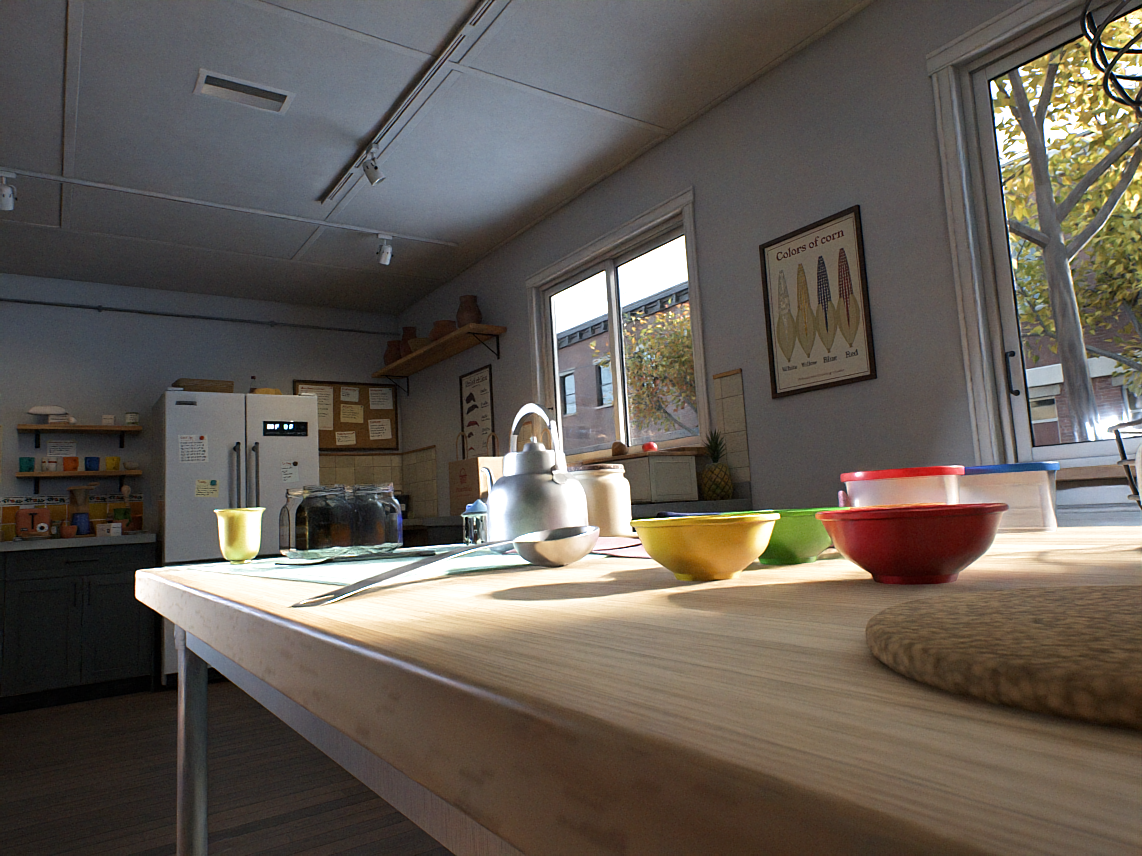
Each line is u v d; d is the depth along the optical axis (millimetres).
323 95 3045
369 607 466
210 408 4721
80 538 4319
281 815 2431
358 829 2283
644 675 235
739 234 3168
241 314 5627
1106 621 229
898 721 174
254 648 493
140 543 4501
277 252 4748
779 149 3001
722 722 180
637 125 3413
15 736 3634
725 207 3237
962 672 190
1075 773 137
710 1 2610
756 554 508
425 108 3173
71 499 4667
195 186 3783
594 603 422
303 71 2878
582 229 4115
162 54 2734
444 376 5544
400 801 436
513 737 218
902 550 412
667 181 3547
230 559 1095
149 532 5124
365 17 2591
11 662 4102
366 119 3242
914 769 143
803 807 135
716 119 3290
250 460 4814
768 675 226
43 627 4202
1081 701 165
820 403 2821
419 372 5924
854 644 265
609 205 3917
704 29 2761
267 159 3546
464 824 369
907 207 2546
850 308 2719
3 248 4450
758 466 3063
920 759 148
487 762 230
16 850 2291
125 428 4924
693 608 379
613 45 2823
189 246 4558
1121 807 122
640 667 247
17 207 3916
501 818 223
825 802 133
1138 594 280
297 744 3208
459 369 5340
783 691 206
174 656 4449
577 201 4159
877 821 124
